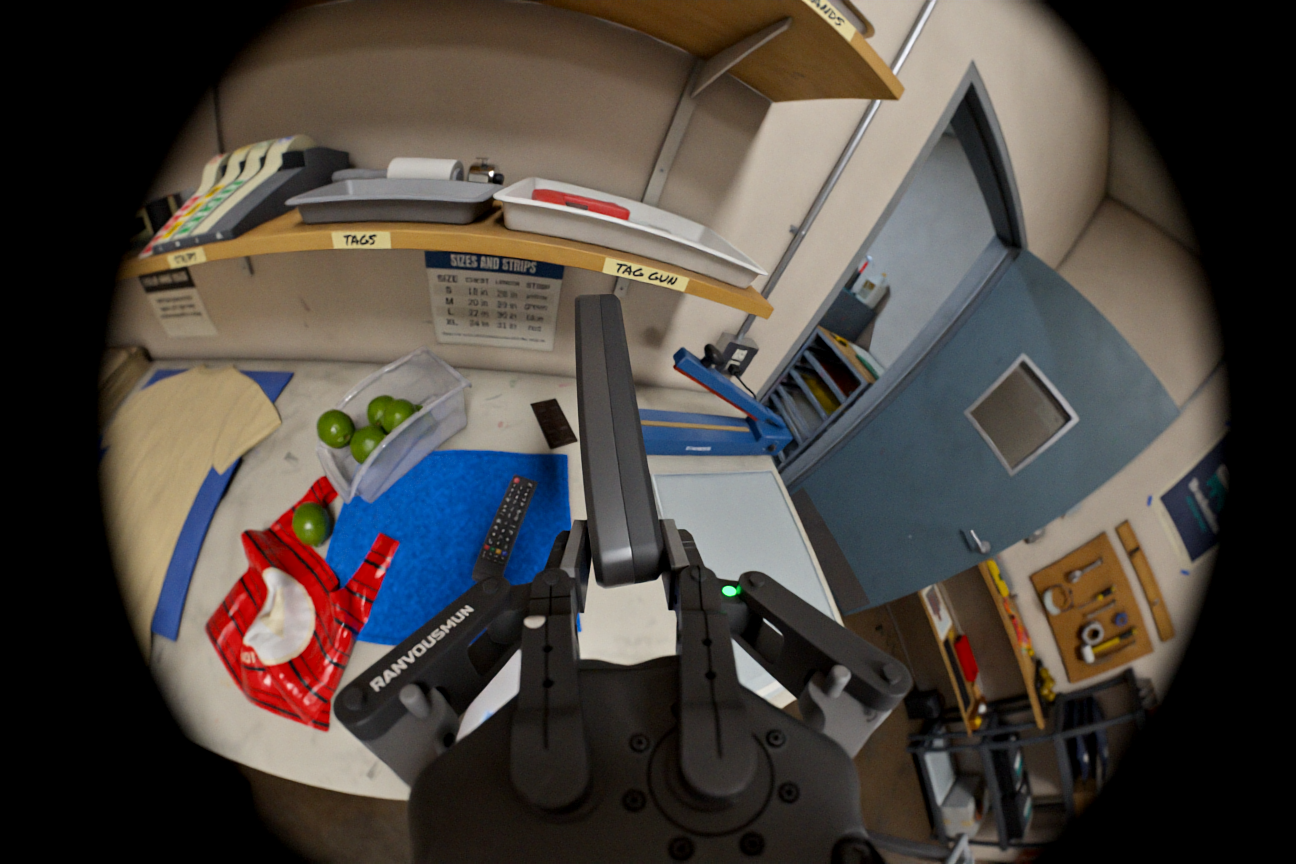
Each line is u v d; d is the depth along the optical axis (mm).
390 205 159
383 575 280
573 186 357
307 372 385
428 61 151
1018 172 331
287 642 132
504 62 196
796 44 138
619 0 131
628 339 665
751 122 336
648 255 285
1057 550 668
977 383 852
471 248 207
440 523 370
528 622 56
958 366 921
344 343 426
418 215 180
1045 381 582
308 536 220
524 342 594
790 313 701
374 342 459
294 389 348
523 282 491
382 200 152
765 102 307
